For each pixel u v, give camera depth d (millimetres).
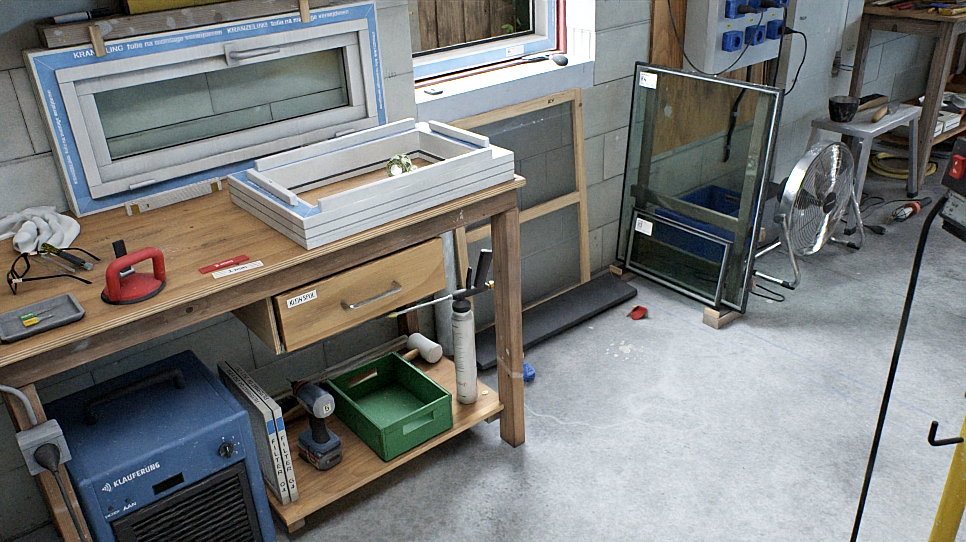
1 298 1542
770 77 3677
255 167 1954
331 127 2230
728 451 2327
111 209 1936
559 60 2842
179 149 1995
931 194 3956
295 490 2014
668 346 2838
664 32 3097
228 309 1629
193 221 1845
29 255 1640
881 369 2657
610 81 3023
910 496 2135
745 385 2611
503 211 2037
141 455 1660
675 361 2752
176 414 1779
